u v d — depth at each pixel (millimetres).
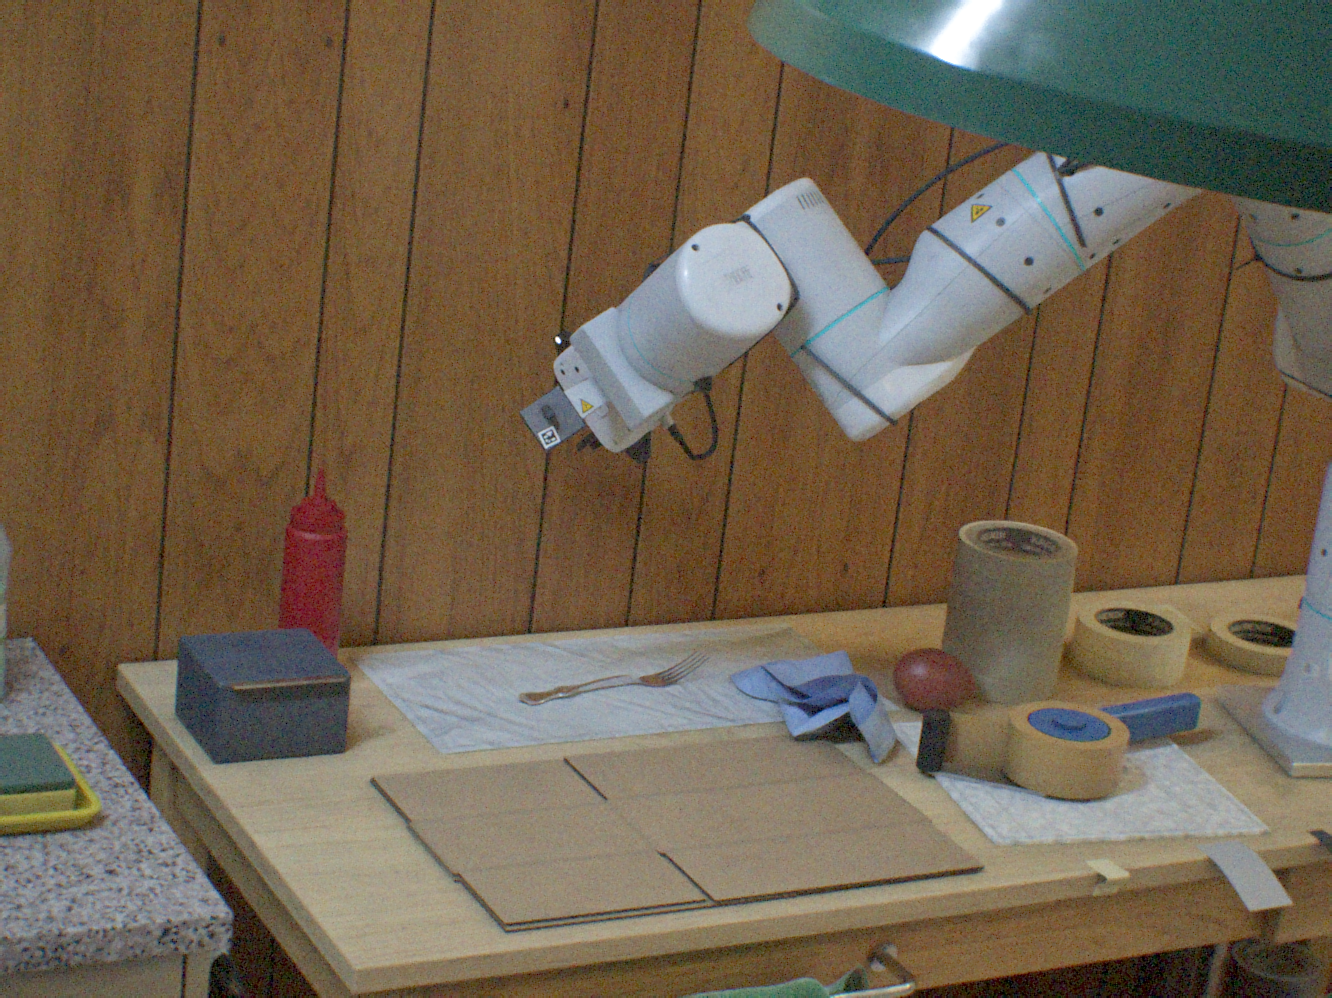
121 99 2493
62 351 2545
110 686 2672
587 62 2683
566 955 2252
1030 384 3035
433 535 2774
